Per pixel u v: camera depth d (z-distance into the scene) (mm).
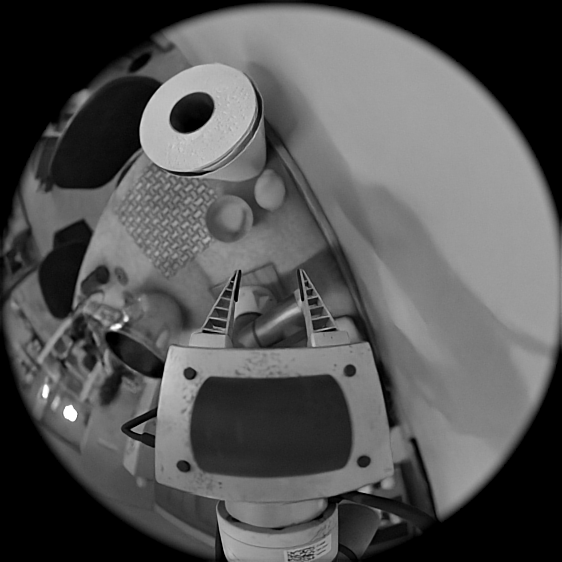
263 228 374
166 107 71
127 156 327
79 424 1364
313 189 289
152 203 307
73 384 2711
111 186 845
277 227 375
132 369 343
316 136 128
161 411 52
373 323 457
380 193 103
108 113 118
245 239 384
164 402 55
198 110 100
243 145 116
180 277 420
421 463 254
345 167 125
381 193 101
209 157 106
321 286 470
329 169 161
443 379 112
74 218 853
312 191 306
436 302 97
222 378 61
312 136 135
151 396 1846
